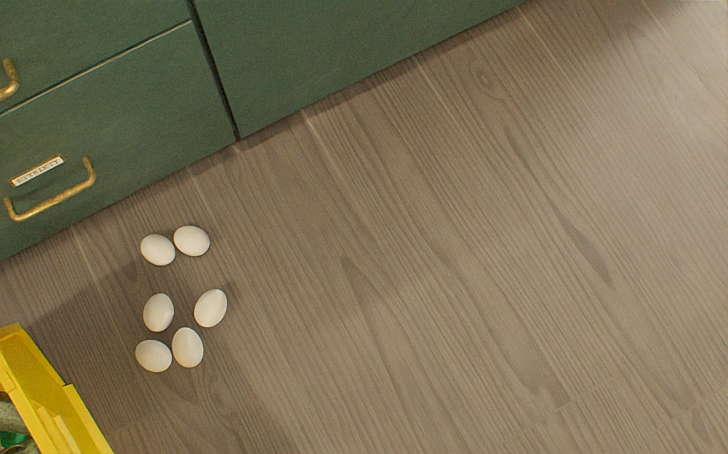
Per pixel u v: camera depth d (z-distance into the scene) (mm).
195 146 1109
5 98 751
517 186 1230
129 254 1208
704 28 1313
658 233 1203
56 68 811
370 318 1172
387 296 1181
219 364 1155
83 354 1162
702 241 1197
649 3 1329
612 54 1299
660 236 1201
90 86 868
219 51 937
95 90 879
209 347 1163
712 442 1105
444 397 1134
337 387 1142
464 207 1221
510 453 1108
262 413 1132
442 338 1160
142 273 1199
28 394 964
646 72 1288
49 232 1109
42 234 1103
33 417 895
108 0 762
